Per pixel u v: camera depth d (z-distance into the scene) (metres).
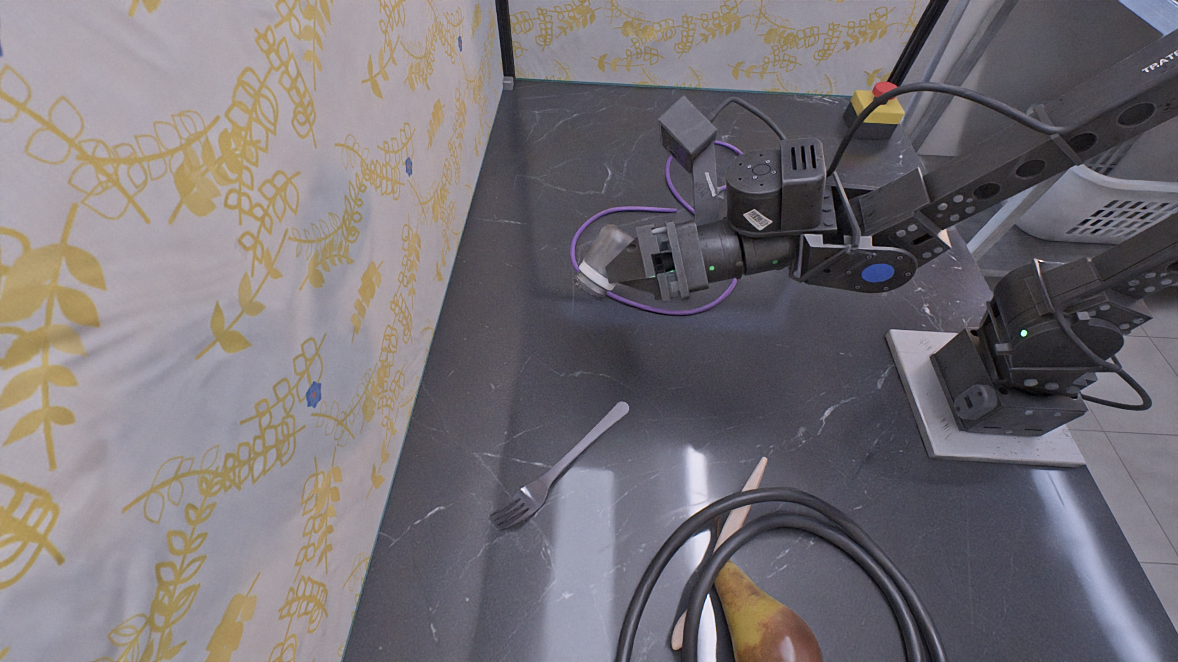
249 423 0.290
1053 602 0.465
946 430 0.549
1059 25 1.441
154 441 0.227
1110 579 0.478
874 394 0.589
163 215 0.224
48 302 0.179
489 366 0.598
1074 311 0.415
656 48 0.914
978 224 1.565
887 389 0.594
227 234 0.264
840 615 0.455
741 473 0.529
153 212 0.219
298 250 0.328
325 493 0.381
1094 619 0.458
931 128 1.648
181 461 0.243
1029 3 1.398
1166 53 0.289
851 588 0.468
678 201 0.781
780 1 0.840
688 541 0.488
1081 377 0.477
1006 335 0.508
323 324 0.364
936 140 1.762
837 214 0.444
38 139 0.173
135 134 0.209
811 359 0.616
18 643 0.176
